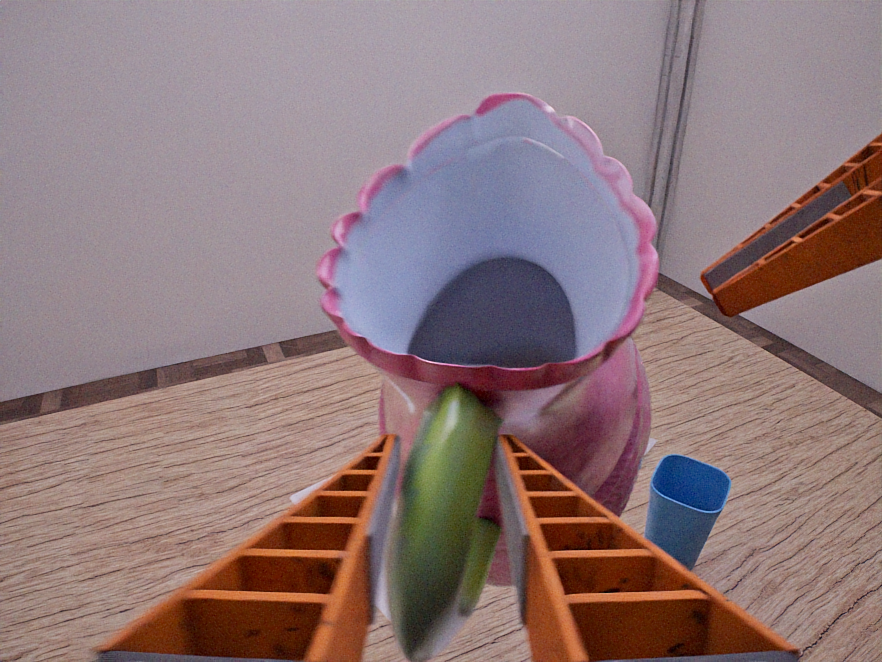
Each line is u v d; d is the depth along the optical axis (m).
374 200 0.210
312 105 0.763
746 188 0.930
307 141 0.782
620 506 0.275
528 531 0.108
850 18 0.715
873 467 0.657
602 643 0.084
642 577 0.097
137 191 0.714
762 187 0.903
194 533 0.567
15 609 0.479
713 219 1.005
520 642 0.474
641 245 0.180
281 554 0.097
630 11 0.905
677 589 0.090
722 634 0.080
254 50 0.702
